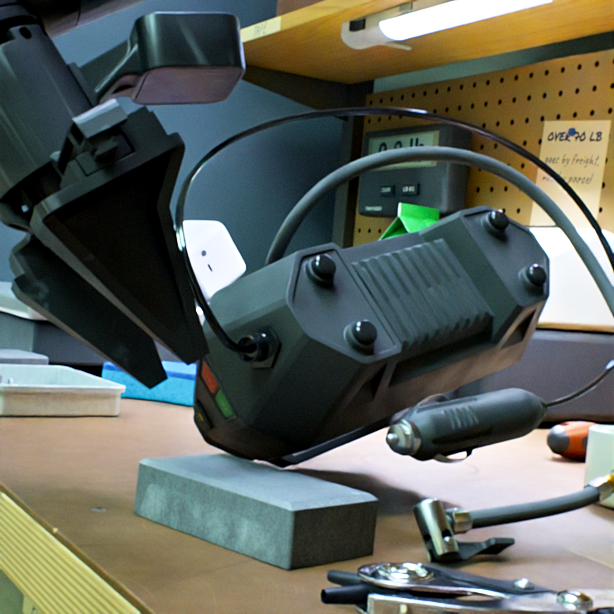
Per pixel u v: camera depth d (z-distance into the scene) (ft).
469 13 3.228
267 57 4.536
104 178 1.274
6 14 1.449
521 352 1.979
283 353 1.572
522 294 1.853
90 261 1.306
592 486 1.644
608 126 3.658
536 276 1.854
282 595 1.250
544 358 2.968
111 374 2.885
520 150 2.050
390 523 1.672
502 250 1.893
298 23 3.900
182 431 2.404
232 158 5.219
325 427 1.634
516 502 1.929
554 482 2.172
